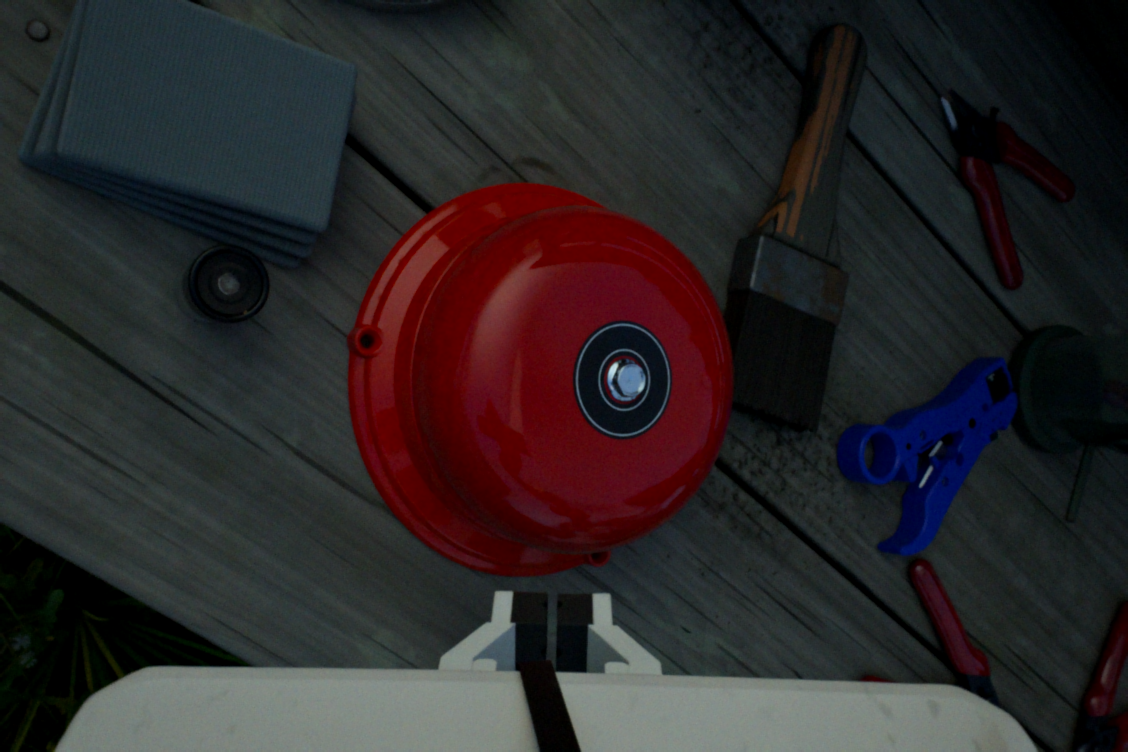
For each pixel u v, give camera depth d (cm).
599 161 49.9
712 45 53.3
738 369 51.5
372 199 44.3
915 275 60.5
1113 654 67.5
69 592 109.8
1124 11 64.0
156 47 37.4
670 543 51.9
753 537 54.5
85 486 38.8
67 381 38.6
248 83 39.0
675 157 52.2
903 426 57.5
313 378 43.0
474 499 40.9
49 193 38.3
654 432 42.3
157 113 37.4
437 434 40.4
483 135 46.9
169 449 40.3
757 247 52.4
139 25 37.2
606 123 50.2
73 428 38.6
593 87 49.8
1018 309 64.9
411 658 45.1
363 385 43.4
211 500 41.0
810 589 56.4
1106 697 66.6
